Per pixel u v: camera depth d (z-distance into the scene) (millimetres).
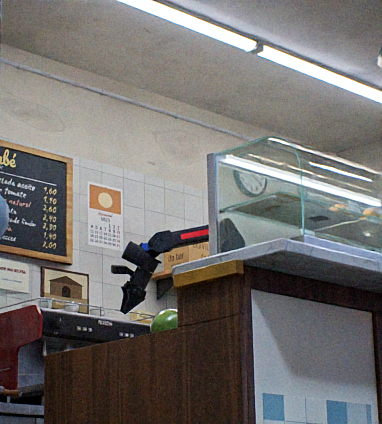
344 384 3453
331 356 3437
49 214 6023
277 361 3271
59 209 6075
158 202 6610
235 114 7130
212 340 3242
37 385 5189
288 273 3356
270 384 3232
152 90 6733
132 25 5901
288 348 3313
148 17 5817
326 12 5805
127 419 3437
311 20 5889
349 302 3523
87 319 5417
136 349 3458
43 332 5226
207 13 5787
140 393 3415
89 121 6381
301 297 3383
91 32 5969
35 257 5899
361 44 6181
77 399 3613
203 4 5692
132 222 6443
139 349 3449
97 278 6190
